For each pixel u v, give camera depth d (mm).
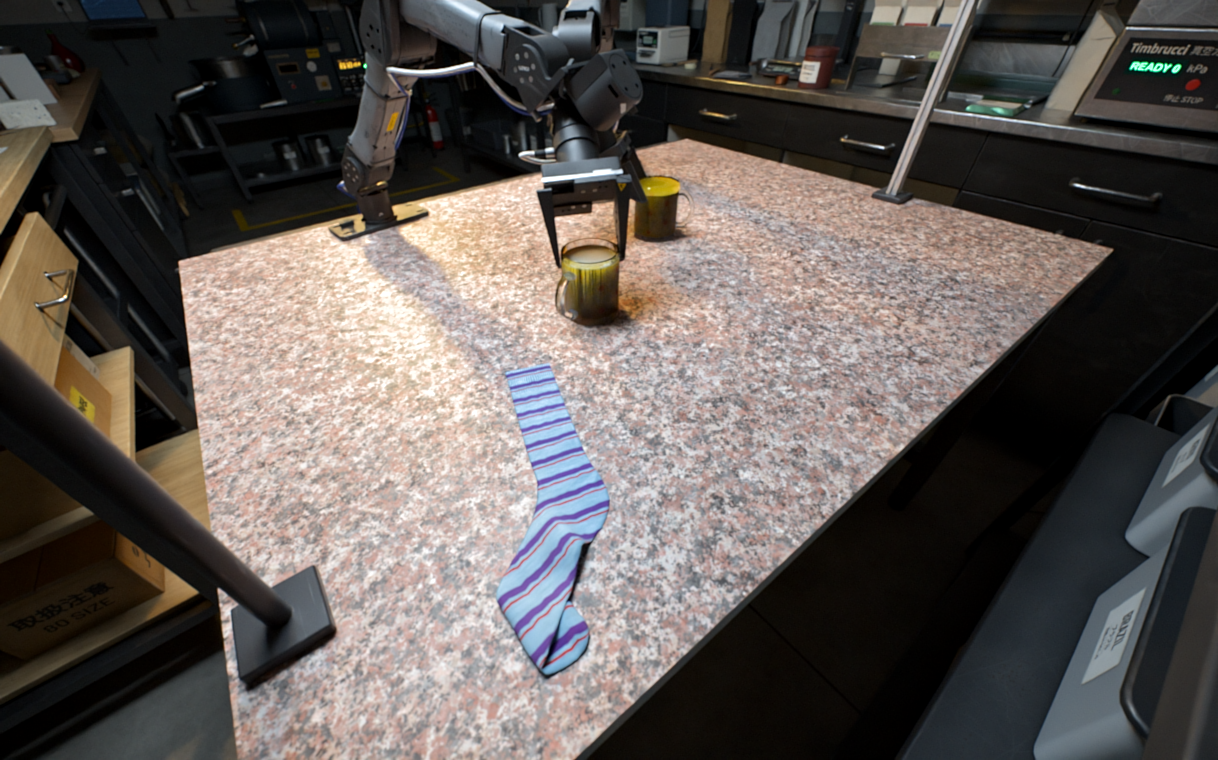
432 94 4059
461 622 343
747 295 694
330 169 3500
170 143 3127
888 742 794
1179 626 409
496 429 494
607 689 309
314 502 428
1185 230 970
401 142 3702
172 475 1200
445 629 340
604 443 475
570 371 565
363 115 754
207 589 925
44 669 858
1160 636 403
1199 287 988
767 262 774
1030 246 798
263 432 498
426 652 328
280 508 423
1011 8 1420
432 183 3573
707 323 639
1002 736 490
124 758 903
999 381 953
